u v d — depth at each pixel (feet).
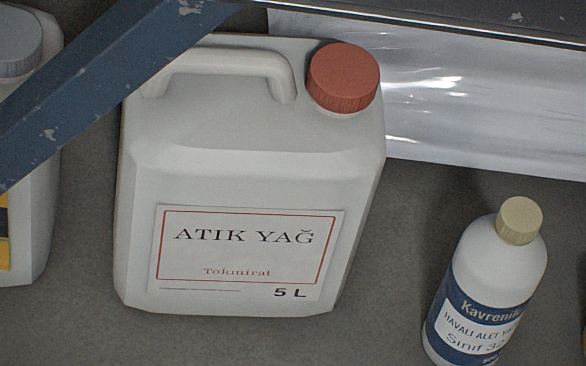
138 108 3.656
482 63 4.430
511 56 4.445
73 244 4.257
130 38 2.600
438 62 4.429
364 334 4.223
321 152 3.633
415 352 4.213
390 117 4.451
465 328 3.978
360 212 3.812
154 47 2.616
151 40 2.601
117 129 4.491
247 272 3.985
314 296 4.104
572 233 4.503
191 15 2.542
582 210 4.554
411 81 4.427
